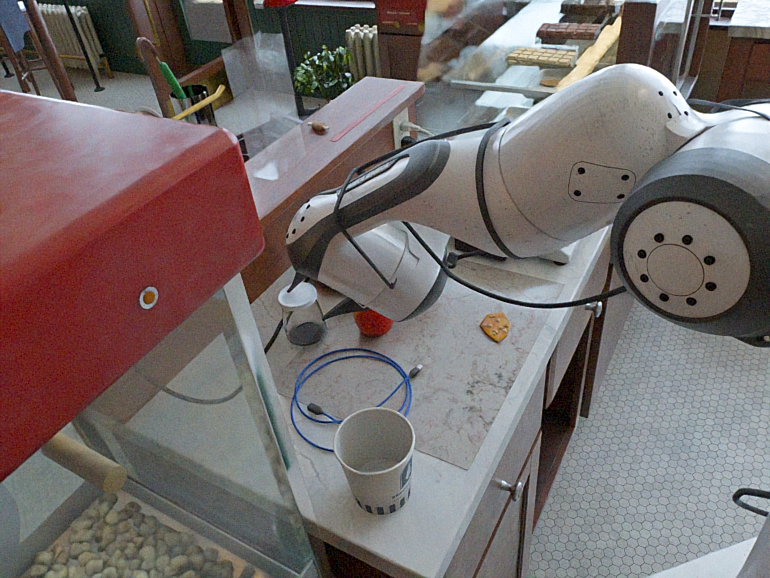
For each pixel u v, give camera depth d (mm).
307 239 638
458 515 755
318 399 923
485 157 489
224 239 409
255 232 434
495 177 475
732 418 1910
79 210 329
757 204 305
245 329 484
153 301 365
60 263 309
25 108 461
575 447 1887
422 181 516
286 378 963
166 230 363
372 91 1412
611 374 2097
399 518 760
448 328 1014
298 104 3880
